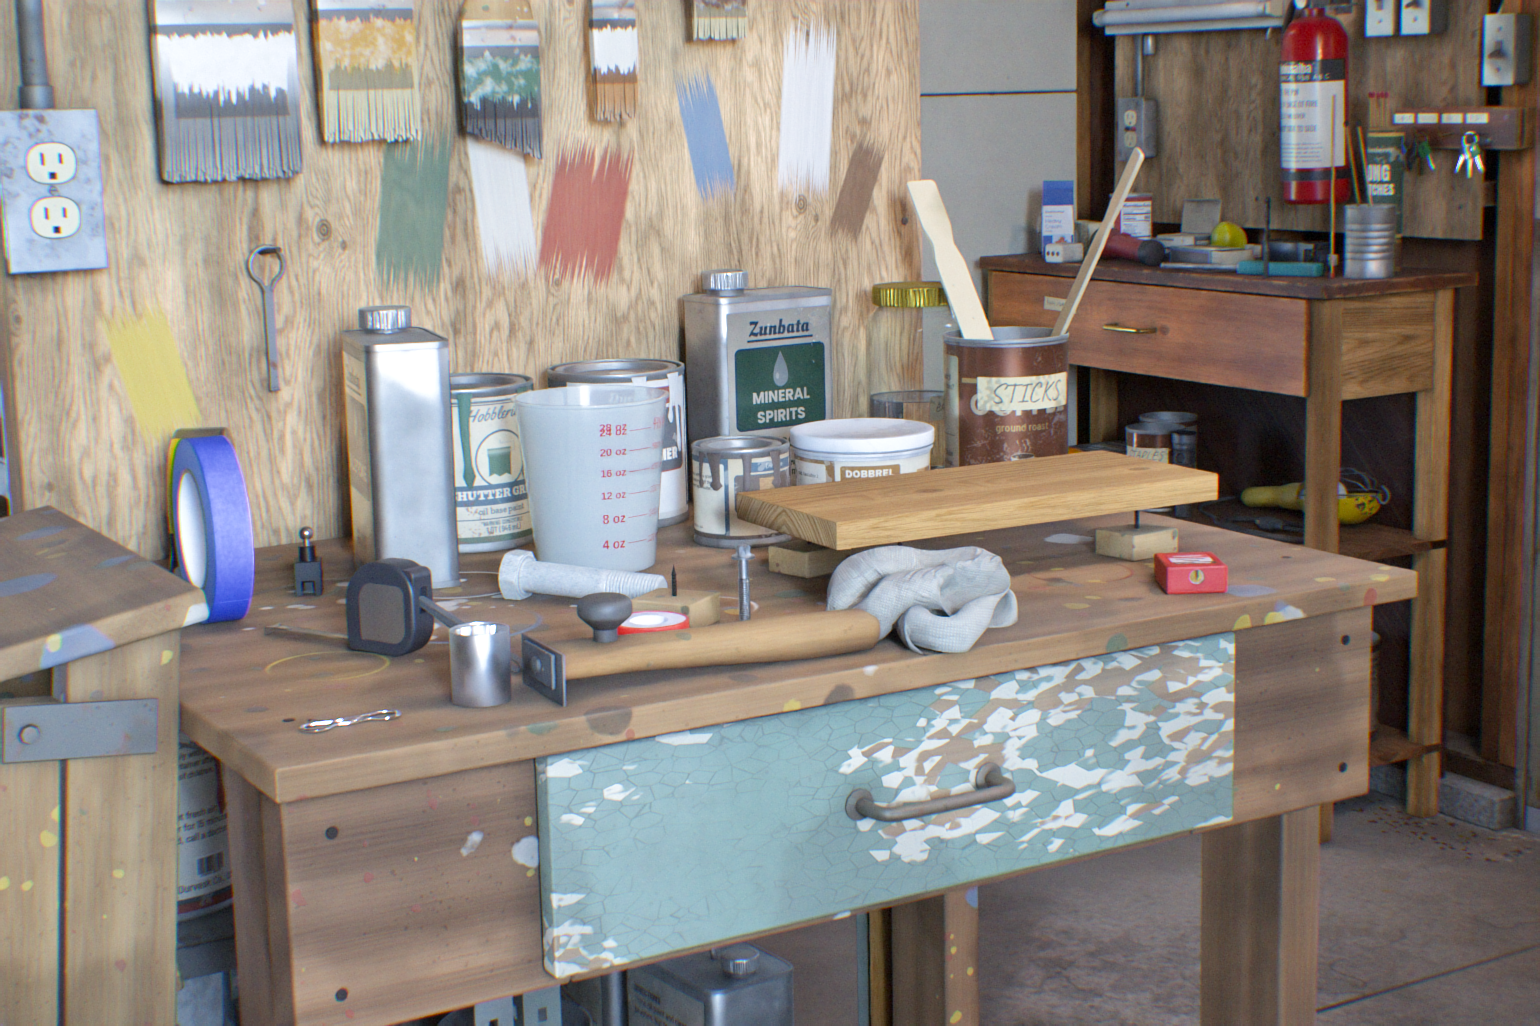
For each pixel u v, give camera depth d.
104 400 1.727
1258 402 4.039
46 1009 1.314
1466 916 3.328
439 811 1.283
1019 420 1.845
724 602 1.564
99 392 1.724
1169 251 4.005
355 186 1.804
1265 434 4.032
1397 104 3.723
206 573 1.504
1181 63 4.152
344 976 1.268
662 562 1.702
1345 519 3.771
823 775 1.387
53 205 1.647
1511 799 3.697
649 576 1.552
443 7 1.820
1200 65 4.110
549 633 1.487
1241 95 4.029
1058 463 1.741
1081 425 4.651
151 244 1.729
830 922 3.366
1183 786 1.537
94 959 1.324
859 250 2.050
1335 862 3.570
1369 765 3.681
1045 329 1.915
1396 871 3.523
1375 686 3.761
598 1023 2.452
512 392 1.752
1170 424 4.041
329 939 1.260
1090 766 1.493
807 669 1.379
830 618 1.404
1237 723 1.583
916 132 2.063
